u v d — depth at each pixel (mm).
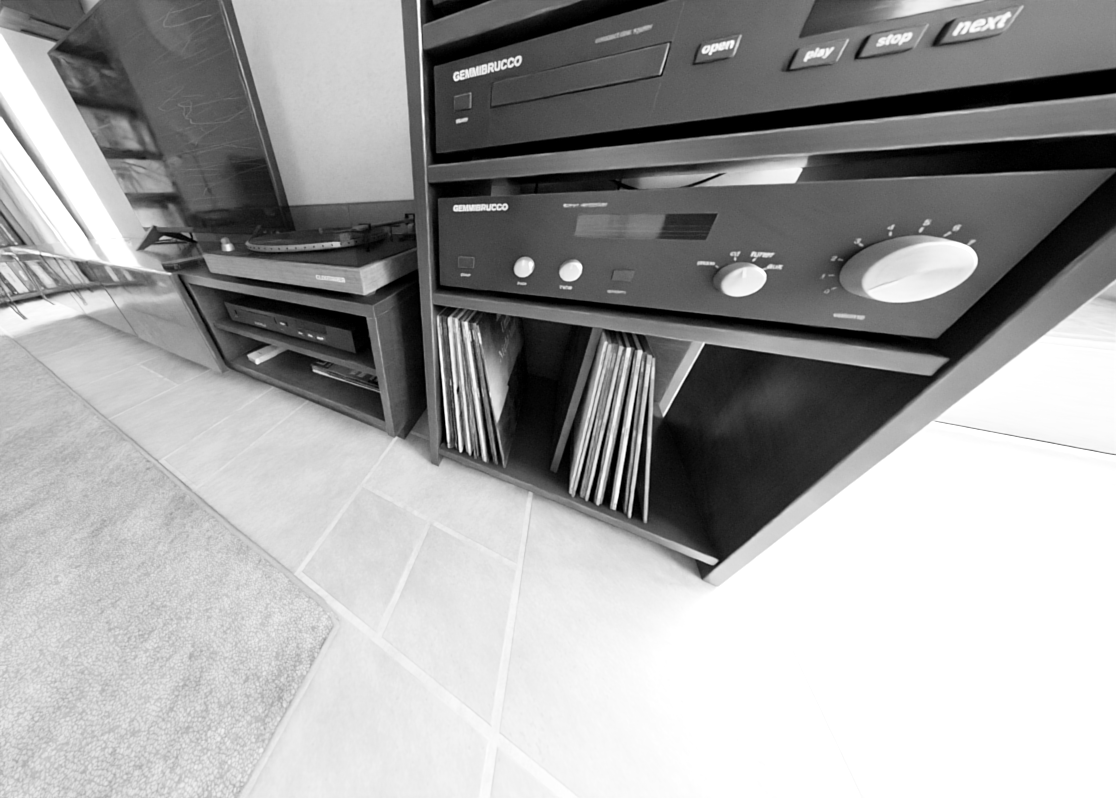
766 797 253
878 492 493
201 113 670
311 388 627
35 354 1127
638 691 310
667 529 404
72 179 1814
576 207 262
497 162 270
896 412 221
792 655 329
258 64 737
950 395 202
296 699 309
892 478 515
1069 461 525
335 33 614
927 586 378
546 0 205
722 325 257
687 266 244
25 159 1633
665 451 523
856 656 326
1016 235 166
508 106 250
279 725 294
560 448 461
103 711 307
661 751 276
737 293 226
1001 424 574
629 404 339
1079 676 306
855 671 316
